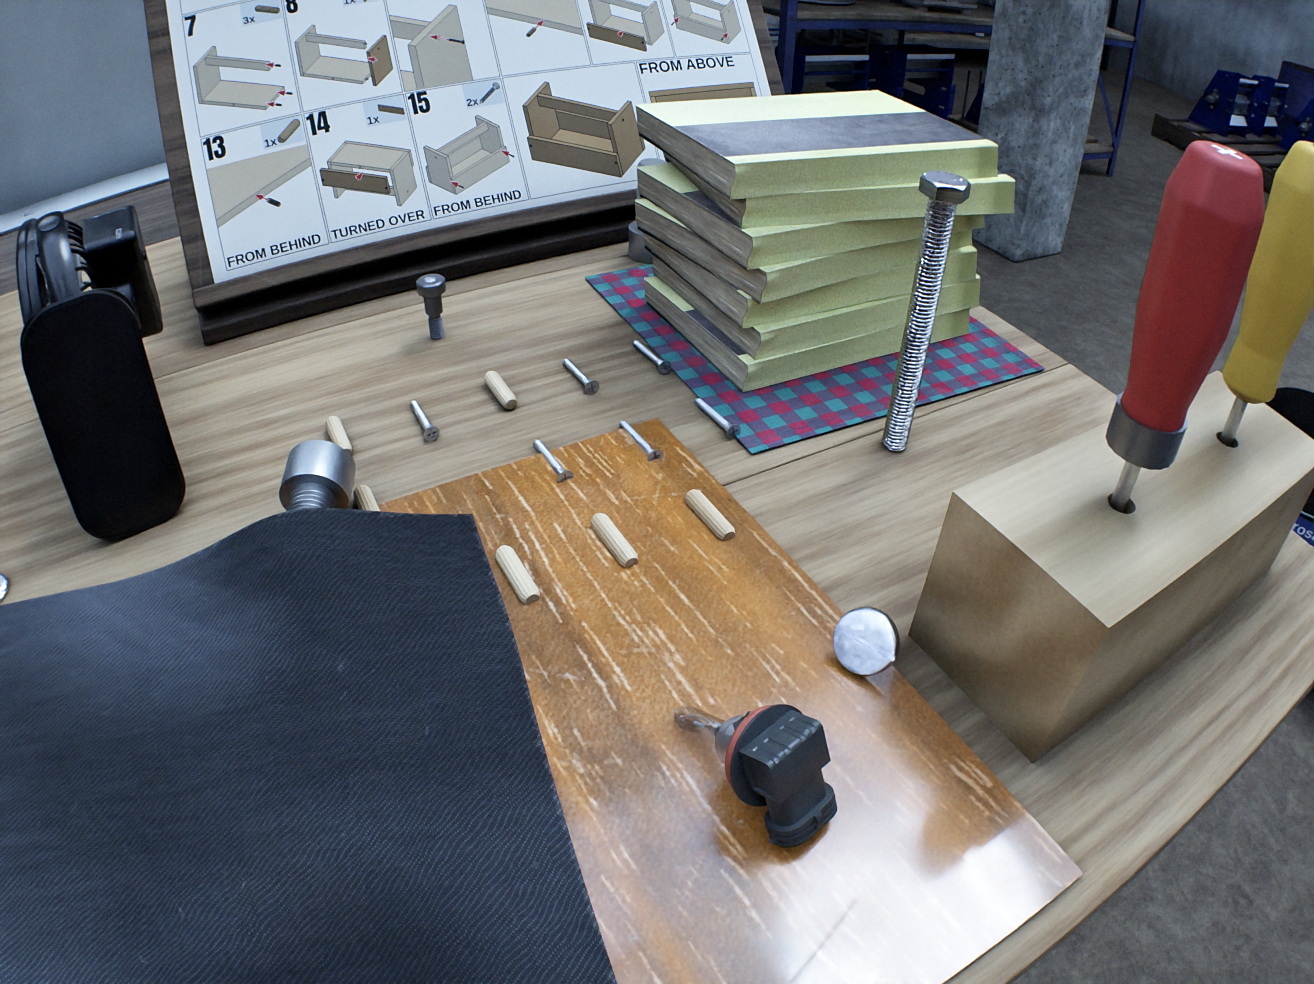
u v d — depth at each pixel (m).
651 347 0.478
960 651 0.295
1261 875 0.964
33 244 0.328
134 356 0.323
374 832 0.247
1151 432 0.241
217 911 0.220
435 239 0.522
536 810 0.257
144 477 0.345
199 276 0.474
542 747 0.275
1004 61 2.225
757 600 0.330
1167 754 0.273
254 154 0.478
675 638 0.315
